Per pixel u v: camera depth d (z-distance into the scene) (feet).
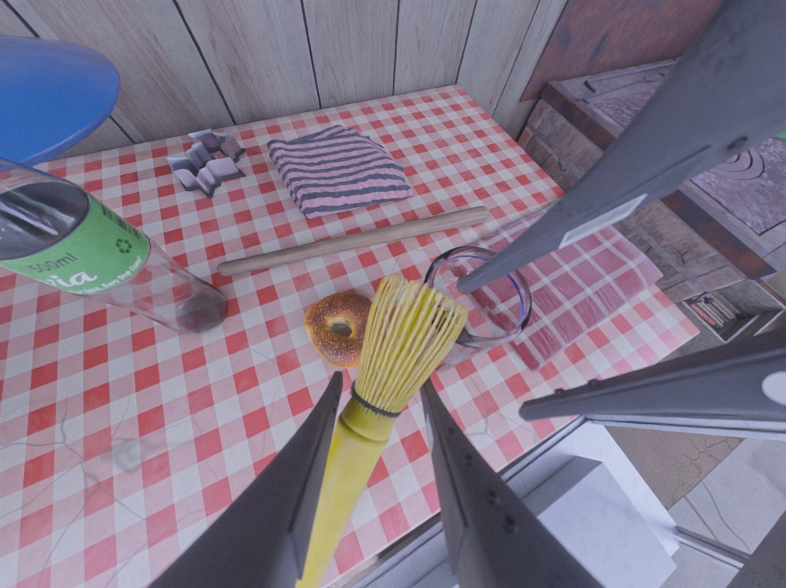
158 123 1.376
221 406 0.880
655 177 0.214
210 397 0.889
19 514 0.721
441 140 1.607
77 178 1.253
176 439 0.829
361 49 1.497
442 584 1.990
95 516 0.733
